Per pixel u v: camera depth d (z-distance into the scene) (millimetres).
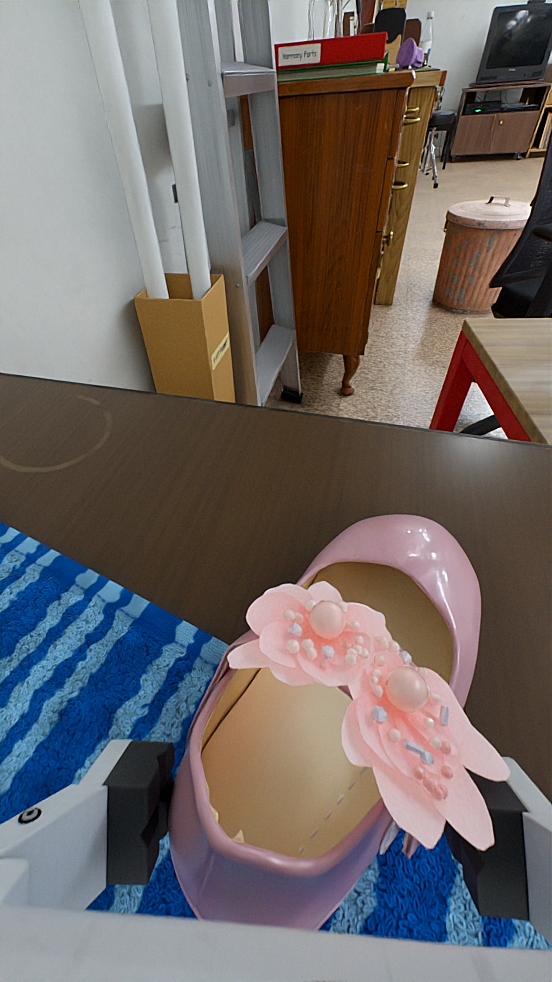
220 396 839
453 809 67
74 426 231
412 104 1569
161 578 157
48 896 69
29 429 231
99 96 599
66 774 110
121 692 124
